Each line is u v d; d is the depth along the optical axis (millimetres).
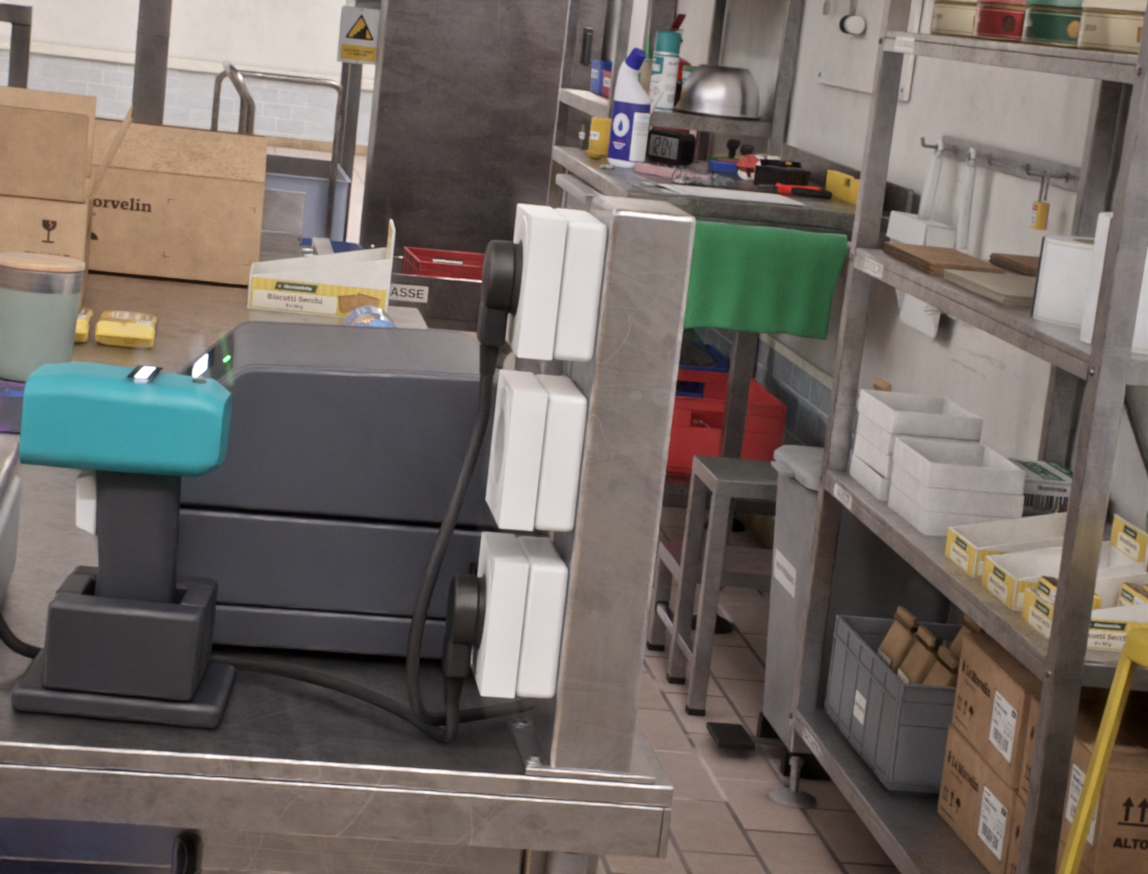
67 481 1956
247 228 3283
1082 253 3233
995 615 3244
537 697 1353
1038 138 4521
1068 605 3003
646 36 8242
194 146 3308
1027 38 3450
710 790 4264
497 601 1339
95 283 3108
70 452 1352
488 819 1350
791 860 3959
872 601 4326
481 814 1350
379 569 1519
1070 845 2869
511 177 9519
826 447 4164
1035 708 3371
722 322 5118
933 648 3931
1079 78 4340
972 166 4750
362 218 9762
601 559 1338
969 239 4865
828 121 6061
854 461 4099
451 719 1379
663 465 1333
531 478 1330
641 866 3852
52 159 2761
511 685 1348
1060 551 3400
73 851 1363
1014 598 3270
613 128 5797
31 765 1318
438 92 9433
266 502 1505
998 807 3486
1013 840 3408
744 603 5642
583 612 1342
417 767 1343
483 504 1519
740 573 4913
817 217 5181
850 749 4017
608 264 1312
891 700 3814
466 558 1524
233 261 3289
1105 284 2961
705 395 5813
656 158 6065
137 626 1356
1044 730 3032
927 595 4334
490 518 1521
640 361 1322
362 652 1528
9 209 2778
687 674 4986
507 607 1341
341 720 1412
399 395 1502
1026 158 4553
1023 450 4444
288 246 3840
